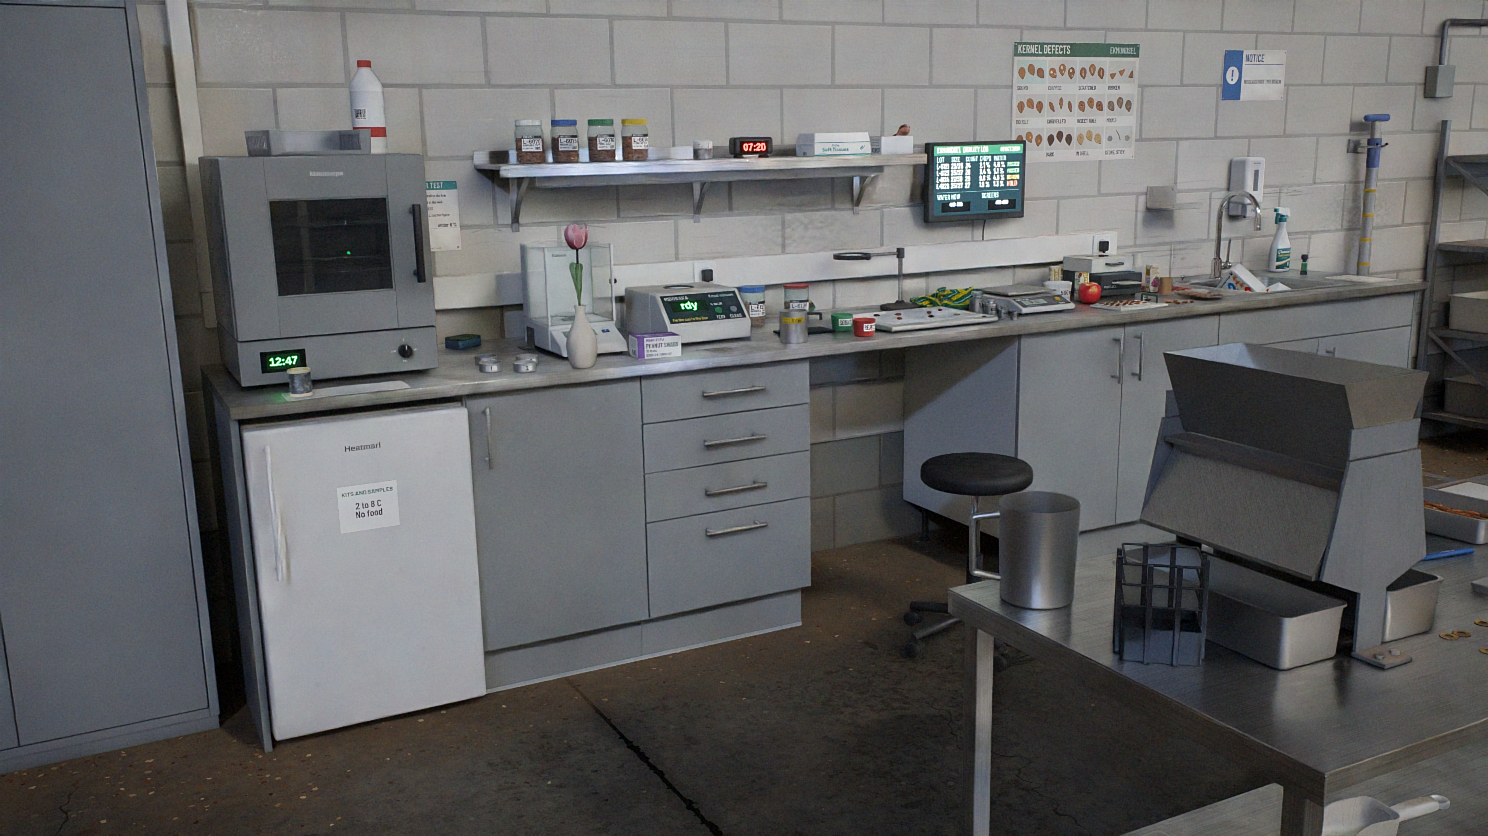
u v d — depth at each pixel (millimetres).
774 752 3259
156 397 3232
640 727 3411
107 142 3079
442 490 3360
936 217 4674
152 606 3320
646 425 3644
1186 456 2092
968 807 2251
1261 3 5331
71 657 3254
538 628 3605
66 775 3223
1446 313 6268
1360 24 5624
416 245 3323
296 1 3631
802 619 4147
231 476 3245
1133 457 4555
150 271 3173
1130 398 4495
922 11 4585
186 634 3372
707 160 4016
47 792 3141
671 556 3760
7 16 2942
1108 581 2225
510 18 3915
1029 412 4294
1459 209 6166
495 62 3918
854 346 3873
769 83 4360
